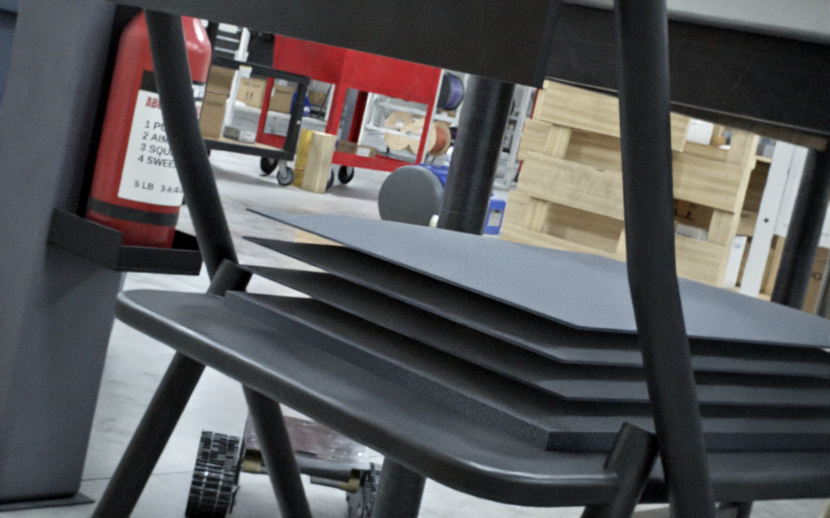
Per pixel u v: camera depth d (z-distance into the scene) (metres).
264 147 7.334
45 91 1.776
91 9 1.741
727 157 5.428
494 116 1.205
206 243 0.947
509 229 5.826
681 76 1.099
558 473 0.666
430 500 2.279
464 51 0.605
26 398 1.803
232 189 6.651
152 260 1.723
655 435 0.692
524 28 0.586
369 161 7.889
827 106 1.025
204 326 0.826
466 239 0.922
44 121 1.774
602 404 0.775
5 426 1.795
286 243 0.914
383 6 0.635
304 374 0.757
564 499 0.664
